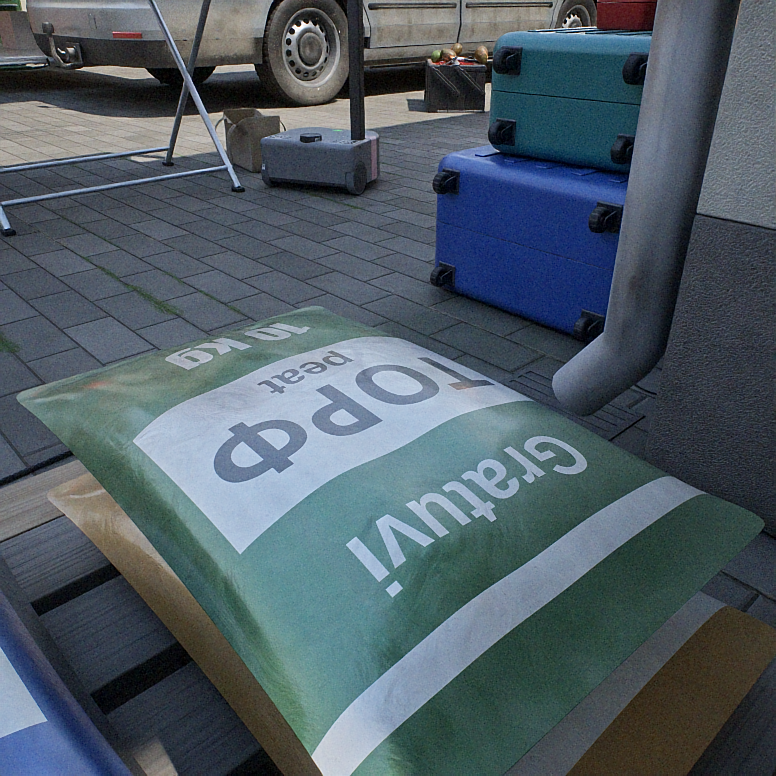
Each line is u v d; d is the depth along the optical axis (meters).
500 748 0.306
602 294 1.207
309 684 0.321
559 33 1.223
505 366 1.208
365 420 0.457
